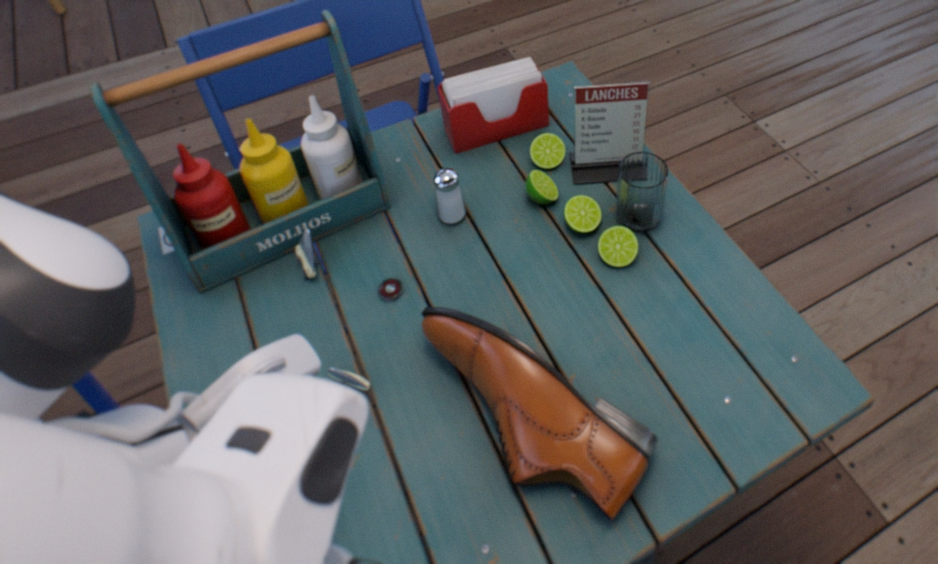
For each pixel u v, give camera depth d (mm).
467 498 773
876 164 2127
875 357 1689
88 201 2029
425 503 770
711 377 869
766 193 2045
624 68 2445
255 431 308
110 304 438
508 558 734
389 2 1418
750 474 791
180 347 900
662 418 834
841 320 1757
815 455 1531
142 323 1755
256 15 1306
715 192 2047
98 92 790
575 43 2546
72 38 2562
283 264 986
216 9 2691
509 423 766
